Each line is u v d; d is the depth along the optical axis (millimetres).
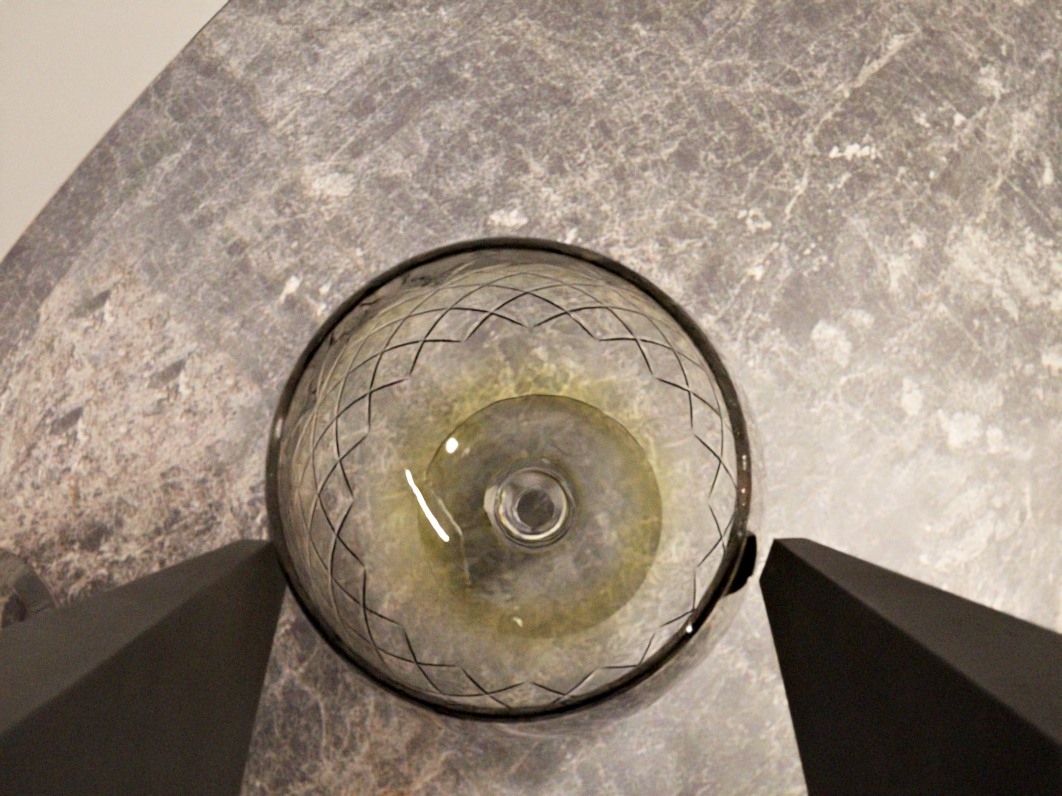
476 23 253
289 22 258
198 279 241
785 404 223
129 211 248
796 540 116
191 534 226
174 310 240
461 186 242
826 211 234
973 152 235
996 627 72
